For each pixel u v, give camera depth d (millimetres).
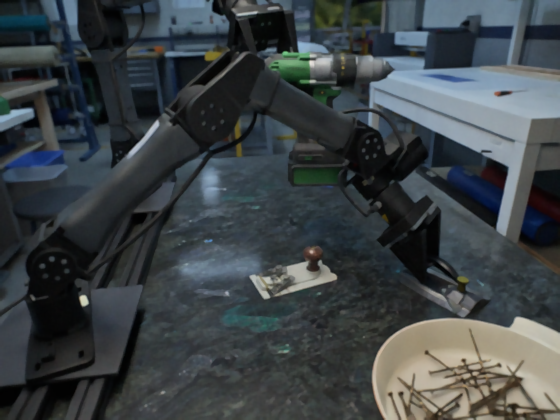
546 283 677
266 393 493
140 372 531
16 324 573
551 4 1714
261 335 587
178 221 956
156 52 5474
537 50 1811
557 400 462
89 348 509
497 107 1038
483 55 2204
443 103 1288
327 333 586
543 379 484
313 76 673
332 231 880
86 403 458
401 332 517
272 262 771
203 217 972
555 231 1362
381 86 1822
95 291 641
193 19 5789
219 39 5928
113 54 843
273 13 694
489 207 1601
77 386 514
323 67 666
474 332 530
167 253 818
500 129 1018
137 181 501
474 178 1741
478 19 2199
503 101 1113
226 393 495
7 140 1906
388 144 655
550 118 913
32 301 487
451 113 1244
